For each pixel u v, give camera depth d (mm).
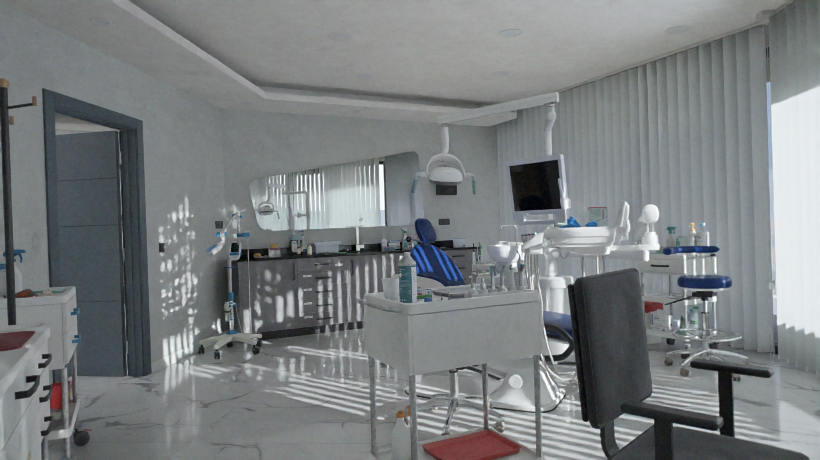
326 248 6512
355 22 4305
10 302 2204
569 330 3316
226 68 4878
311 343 5708
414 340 1908
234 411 3593
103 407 3769
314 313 6172
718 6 4219
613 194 6014
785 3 4175
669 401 3511
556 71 5869
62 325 2610
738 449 1619
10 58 3332
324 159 6760
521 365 3593
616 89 5908
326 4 3946
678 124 5304
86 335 4615
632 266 5818
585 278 1616
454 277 4076
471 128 7724
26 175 3425
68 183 4631
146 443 3084
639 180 5710
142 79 4702
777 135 4348
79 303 4624
